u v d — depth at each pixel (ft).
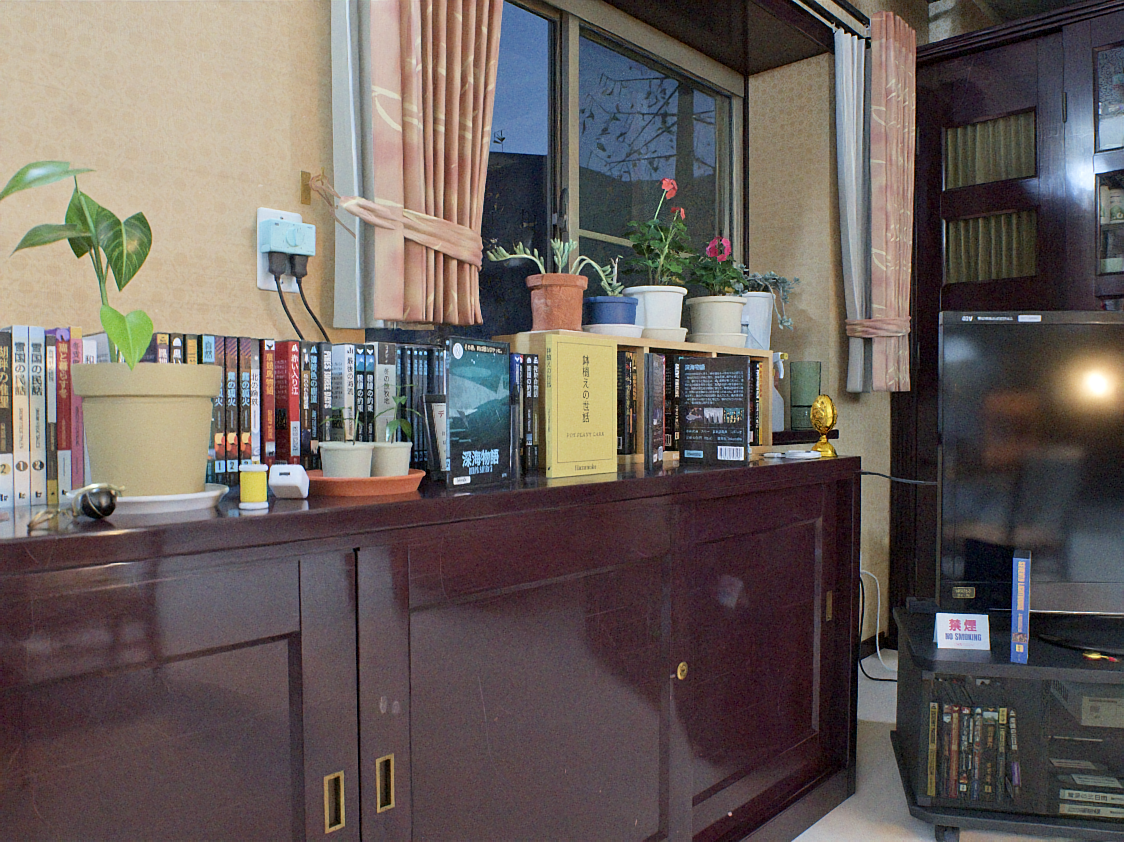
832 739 5.745
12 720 2.155
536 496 3.466
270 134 4.006
